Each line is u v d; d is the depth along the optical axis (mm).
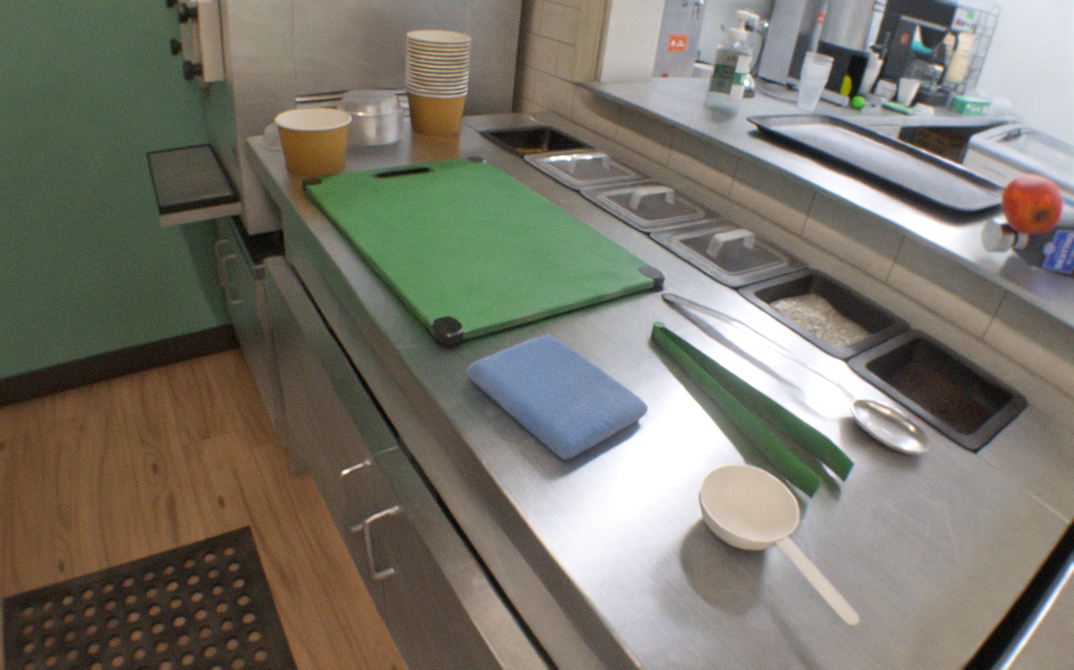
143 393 1803
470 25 1292
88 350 1749
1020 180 652
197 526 1446
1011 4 3031
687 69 1822
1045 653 363
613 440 524
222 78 1156
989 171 2787
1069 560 460
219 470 1602
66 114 1403
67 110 1399
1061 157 2702
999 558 447
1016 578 431
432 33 1138
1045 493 514
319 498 1572
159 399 1791
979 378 673
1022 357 697
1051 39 2907
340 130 915
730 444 534
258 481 1590
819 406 592
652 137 1152
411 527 740
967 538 464
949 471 530
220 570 1347
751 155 926
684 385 597
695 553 435
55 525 1371
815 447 525
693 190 1056
